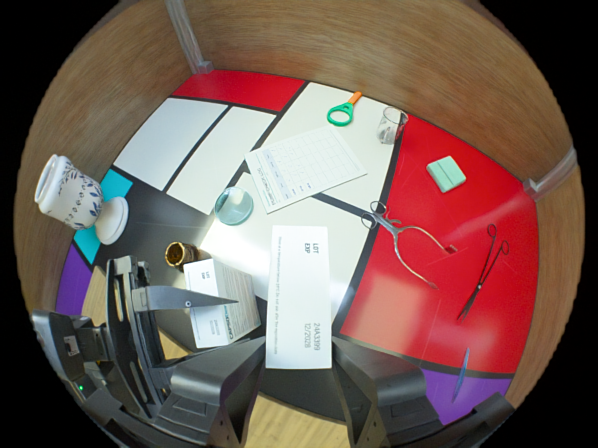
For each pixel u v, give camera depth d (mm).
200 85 532
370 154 410
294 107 465
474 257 326
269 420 233
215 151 425
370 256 338
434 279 318
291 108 464
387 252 339
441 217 358
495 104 285
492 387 218
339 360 91
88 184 262
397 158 406
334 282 326
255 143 427
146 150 445
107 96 325
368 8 256
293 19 340
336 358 97
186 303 140
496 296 294
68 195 210
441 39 242
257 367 96
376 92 455
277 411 239
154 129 472
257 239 354
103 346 94
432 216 359
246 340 152
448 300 303
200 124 461
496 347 254
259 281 330
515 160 357
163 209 381
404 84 394
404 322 297
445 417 216
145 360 116
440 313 297
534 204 362
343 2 262
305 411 246
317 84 500
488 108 308
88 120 305
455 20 179
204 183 397
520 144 309
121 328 120
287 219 365
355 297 316
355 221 360
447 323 289
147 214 378
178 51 453
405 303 308
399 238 347
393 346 284
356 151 412
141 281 160
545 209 313
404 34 278
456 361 260
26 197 159
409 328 293
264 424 229
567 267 170
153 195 394
